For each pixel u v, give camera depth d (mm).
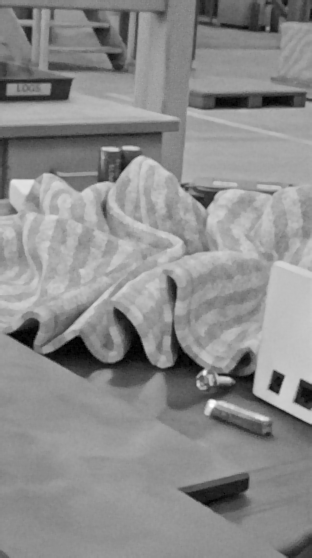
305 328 662
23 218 853
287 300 676
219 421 647
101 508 470
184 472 554
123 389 682
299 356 661
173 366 725
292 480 581
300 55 10020
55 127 2718
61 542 441
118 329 719
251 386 701
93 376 699
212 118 8511
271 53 14047
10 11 10574
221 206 846
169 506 475
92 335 717
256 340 702
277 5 15043
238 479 556
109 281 779
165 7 3809
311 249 808
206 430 633
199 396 680
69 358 725
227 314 759
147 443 583
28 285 831
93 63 11548
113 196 911
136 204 912
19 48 10520
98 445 577
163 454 572
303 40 9975
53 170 2777
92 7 3657
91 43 13628
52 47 10659
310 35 9906
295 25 10032
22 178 2737
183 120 3934
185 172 6466
